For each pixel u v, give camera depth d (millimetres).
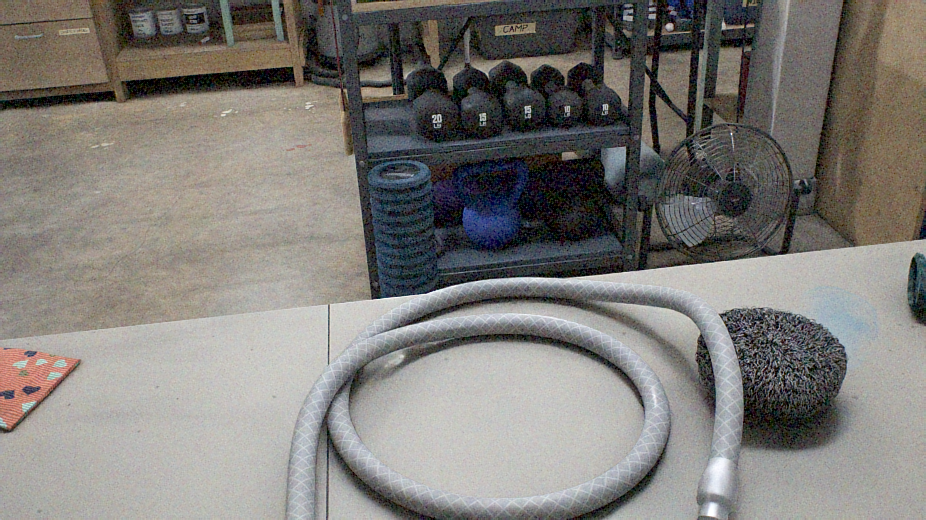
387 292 2111
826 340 504
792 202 2273
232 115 3783
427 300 600
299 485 437
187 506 457
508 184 2445
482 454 480
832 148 2551
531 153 2117
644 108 3589
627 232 2261
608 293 589
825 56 2438
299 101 3903
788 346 495
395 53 2489
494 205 2256
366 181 2099
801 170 2609
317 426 478
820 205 2655
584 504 429
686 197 2296
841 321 573
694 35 2575
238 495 462
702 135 3145
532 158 2610
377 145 2105
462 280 2270
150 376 561
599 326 584
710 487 418
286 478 472
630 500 444
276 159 3309
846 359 486
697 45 2586
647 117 3496
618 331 578
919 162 2151
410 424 506
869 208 2392
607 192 2898
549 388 529
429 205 2029
